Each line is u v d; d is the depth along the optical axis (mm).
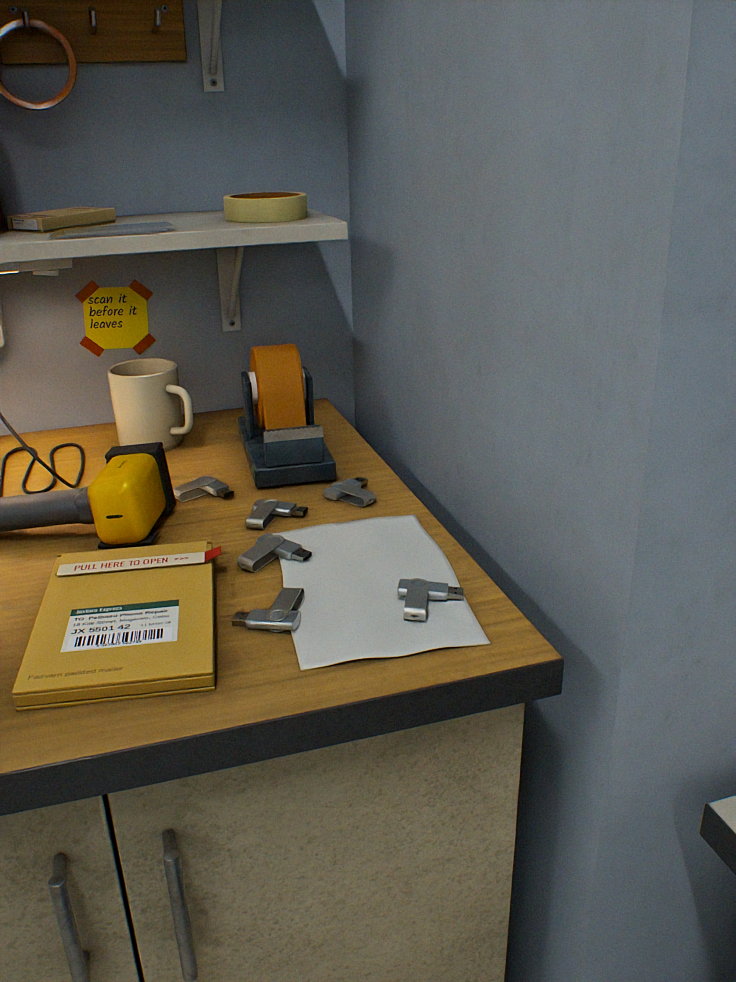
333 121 1047
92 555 727
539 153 625
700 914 764
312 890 663
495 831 699
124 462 788
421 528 798
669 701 644
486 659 610
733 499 587
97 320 1051
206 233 860
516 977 896
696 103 470
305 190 1068
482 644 626
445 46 751
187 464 961
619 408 572
